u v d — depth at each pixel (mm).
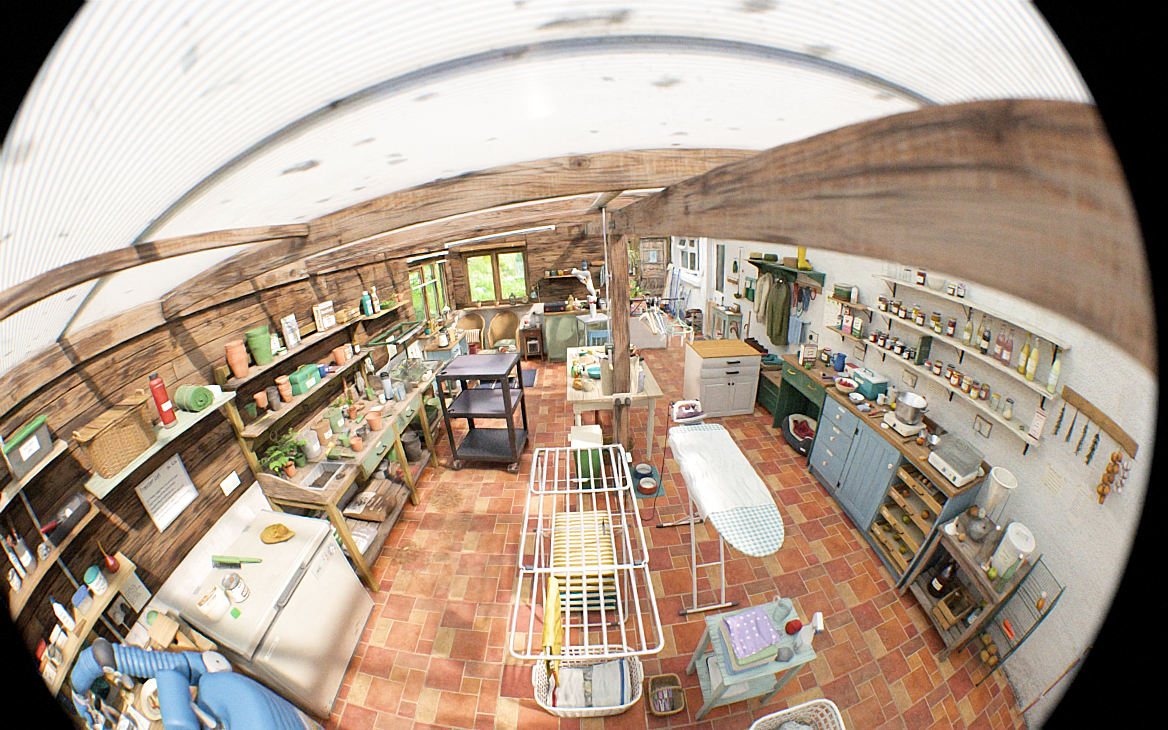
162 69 92
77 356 571
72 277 212
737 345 4189
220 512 1434
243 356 1624
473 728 1267
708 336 7207
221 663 582
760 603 1834
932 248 184
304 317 2439
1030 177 62
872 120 208
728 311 5587
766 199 456
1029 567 584
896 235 225
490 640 1822
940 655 878
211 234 598
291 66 207
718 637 1199
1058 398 619
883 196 229
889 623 1323
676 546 2441
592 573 1884
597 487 3111
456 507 3028
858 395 2368
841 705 993
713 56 335
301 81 242
